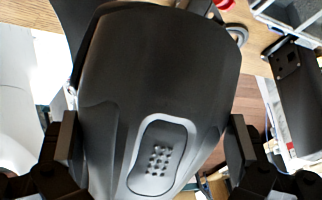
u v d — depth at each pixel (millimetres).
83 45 165
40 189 141
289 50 599
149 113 159
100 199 191
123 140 165
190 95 161
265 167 163
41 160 158
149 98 157
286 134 2051
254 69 676
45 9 410
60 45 773
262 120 3675
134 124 161
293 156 1795
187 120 166
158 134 166
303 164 1950
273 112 1823
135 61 154
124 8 169
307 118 576
